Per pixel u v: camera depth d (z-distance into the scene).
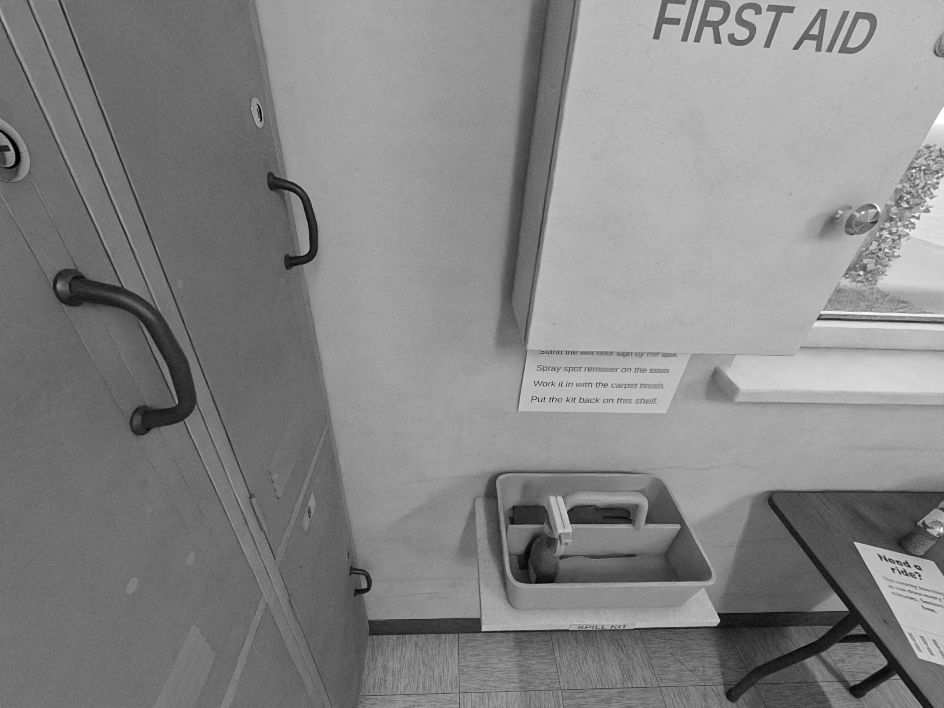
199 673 0.352
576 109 0.385
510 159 0.546
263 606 0.486
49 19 0.211
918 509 0.926
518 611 0.735
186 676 0.335
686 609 0.754
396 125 0.519
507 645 1.303
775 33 0.359
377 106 0.507
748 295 0.504
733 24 0.354
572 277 0.481
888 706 1.223
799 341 0.546
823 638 1.014
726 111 0.391
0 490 0.193
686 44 0.361
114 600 0.262
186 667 0.337
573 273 0.478
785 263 0.482
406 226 0.590
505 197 0.573
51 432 0.218
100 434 0.249
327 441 0.741
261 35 0.464
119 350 0.262
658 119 0.393
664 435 0.854
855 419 0.850
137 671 0.284
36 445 0.210
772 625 1.383
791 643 1.353
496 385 0.761
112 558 0.260
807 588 1.256
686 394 0.793
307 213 0.497
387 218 0.583
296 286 0.570
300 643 0.620
